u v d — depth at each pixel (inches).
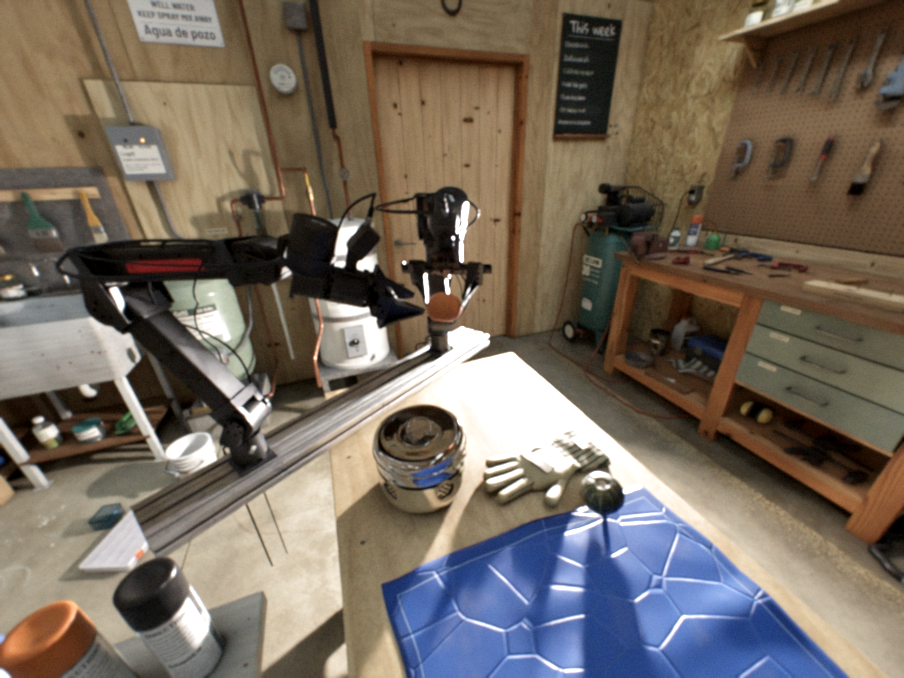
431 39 82.83
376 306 19.52
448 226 23.38
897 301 50.11
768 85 75.86
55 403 78.97
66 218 72.55
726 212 89.18
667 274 79.93
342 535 23.42
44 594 52.76
